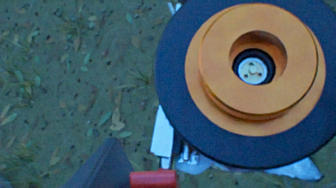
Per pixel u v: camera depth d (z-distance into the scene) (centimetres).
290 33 7.9
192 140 8.3
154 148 9.0
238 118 8.3
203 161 10.2
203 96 8.5
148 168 109.7
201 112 8.4
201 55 8.0
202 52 8.0
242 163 8.1
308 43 7.9
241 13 8.1
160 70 8.7
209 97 8.5
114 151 9.6
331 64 8.4
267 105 7.7
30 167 125.7
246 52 8.7
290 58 7.8
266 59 8.6
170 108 8.5
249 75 8.8
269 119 8.3
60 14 140.3
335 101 8.2
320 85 8.3
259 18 8.0
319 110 8.2
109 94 122.4
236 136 8.3
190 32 8.8
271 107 7.7
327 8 8.6
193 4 8.9
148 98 116.6
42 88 133.4
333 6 102.5
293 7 8.7
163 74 8.6
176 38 8.8
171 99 8.5
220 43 8.0
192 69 8.6
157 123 9.1
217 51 8.0
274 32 8.0
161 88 8.6
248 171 10.5
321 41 8.5
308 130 8.2
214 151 8.2
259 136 8.2
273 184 95.6
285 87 7.7
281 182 92.3
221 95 7.8
